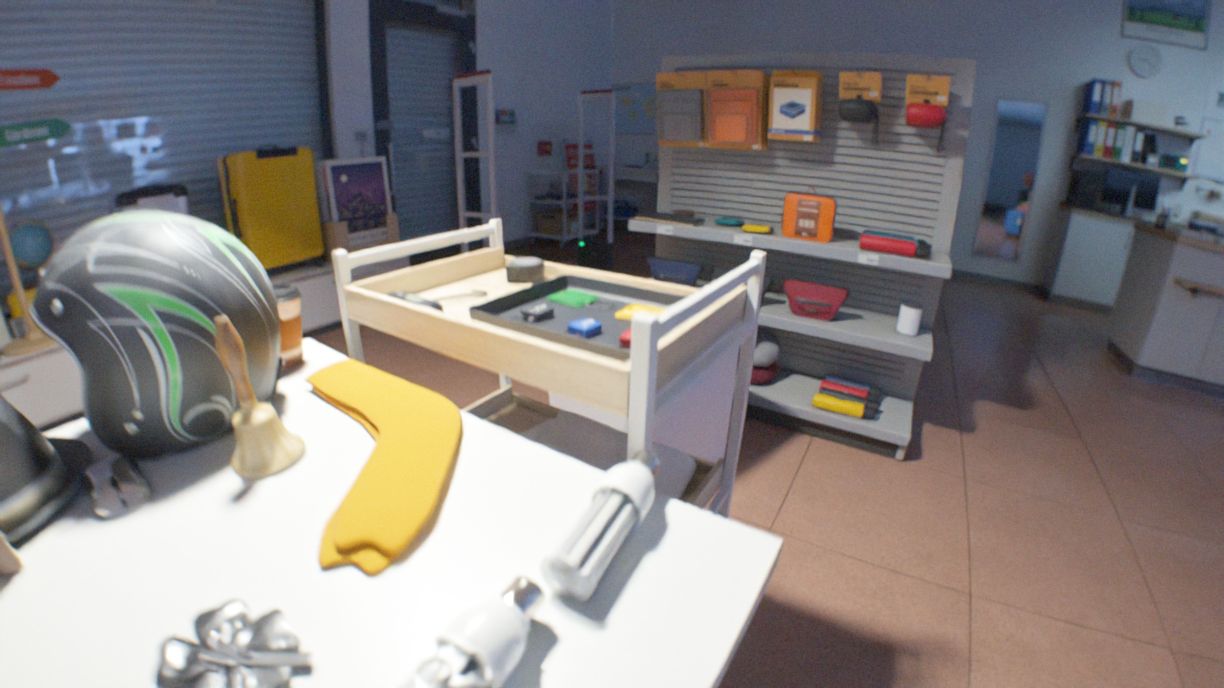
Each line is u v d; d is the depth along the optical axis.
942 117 1.365
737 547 0.380
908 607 1.084
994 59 3.728
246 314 0.474
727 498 0.898
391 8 3.342
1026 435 1.801
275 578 0.322
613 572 0.356
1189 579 0.970
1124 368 2.429
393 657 0.275
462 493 0.438
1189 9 2.572
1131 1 2.851
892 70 1.551
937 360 2.561
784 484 1.592
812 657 0.981
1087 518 1.294
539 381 0.548
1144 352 2.209
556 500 0.434
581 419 1.009
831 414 1.773
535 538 0.389
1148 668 0.770
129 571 0.299
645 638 0.301
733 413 0.837
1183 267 1.971
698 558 0.370
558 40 5.021
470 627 0.256
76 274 0.352
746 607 0.323
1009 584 1.103
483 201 4.713
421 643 0.288
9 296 1.590
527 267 0.906
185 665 0.235
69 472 0.389
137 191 1.907
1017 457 1.659
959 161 1.518
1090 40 3.183
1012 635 0.953
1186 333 2.035
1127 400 2.043
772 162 1.900
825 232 1.691
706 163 2.053
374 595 0.321
